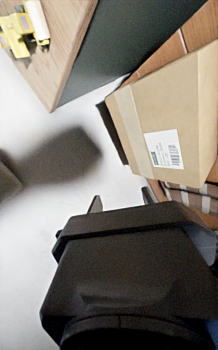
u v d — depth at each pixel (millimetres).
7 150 349
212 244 78
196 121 209
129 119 300
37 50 236
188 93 193
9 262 350
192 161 258
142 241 73
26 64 294
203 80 184
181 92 198
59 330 56
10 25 183
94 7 145
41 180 394
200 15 216
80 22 153
